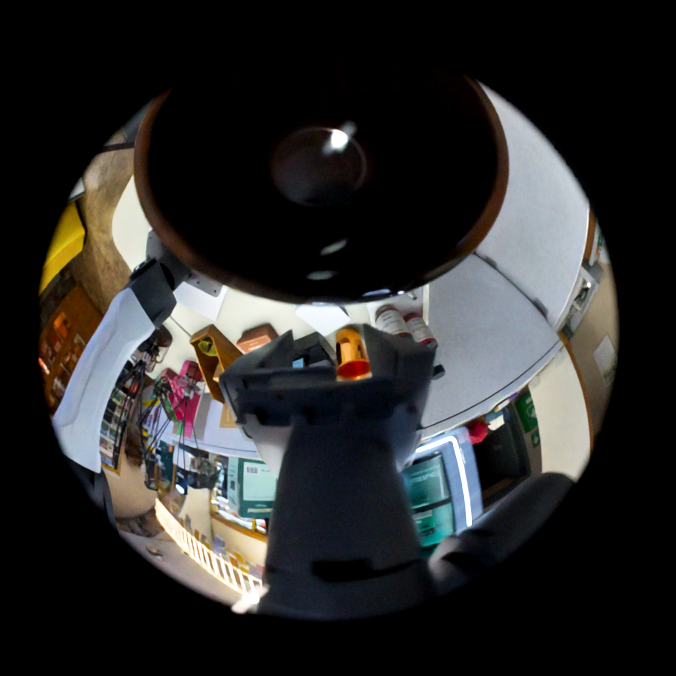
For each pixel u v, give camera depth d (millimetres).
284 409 63
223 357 351
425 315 380
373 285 81
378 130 86
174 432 516
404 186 108
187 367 403
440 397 321
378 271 86
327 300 84
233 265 70
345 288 82
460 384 313
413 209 97
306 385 61
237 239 82
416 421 60
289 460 55
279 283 77
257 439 61
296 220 158
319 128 109
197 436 517
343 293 82
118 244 134
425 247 79
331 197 189
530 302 292
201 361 362
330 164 152
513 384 229
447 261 70
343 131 112
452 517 197
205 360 377
